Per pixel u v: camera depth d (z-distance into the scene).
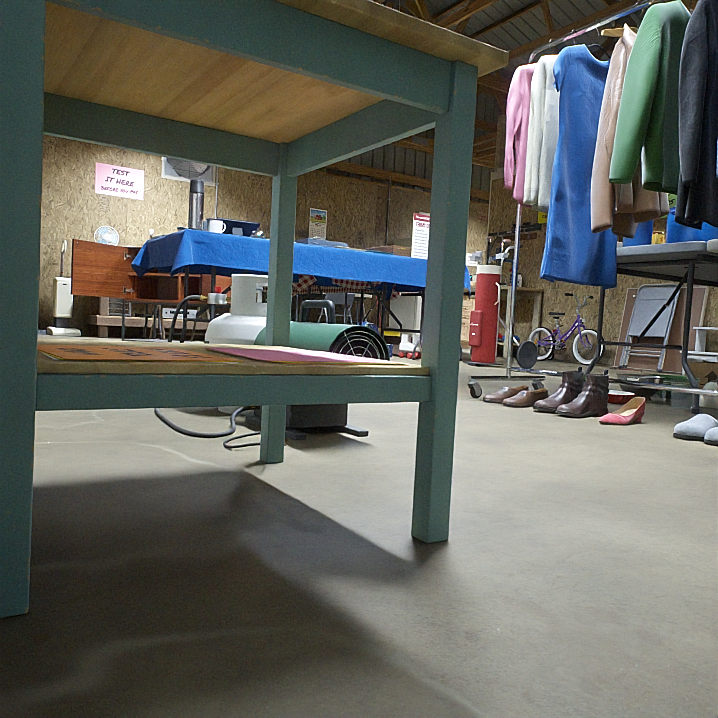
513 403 2.773
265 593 0.761
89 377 0.706
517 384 4.004
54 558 0.835
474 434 1.999
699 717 0.562
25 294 0.659
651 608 0.781
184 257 3.213
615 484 1.426
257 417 1.984
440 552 0.932
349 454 1.590
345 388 0.881
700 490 1.416
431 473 0.960
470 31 10.489
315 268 3.636
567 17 9.512
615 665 0.641
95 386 0.710
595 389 2.597
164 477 1.272
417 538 0.986
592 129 2.770
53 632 0.646
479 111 11.094
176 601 0.728
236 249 3.385
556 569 0.891
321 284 4.550
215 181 8.586
